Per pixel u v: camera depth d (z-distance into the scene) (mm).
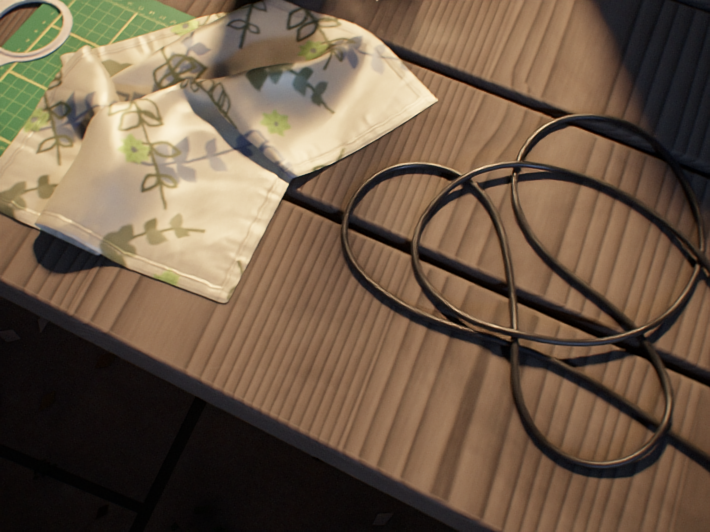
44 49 638
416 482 492
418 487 491
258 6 648
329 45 640
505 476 493
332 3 662
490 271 553
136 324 540
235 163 590
